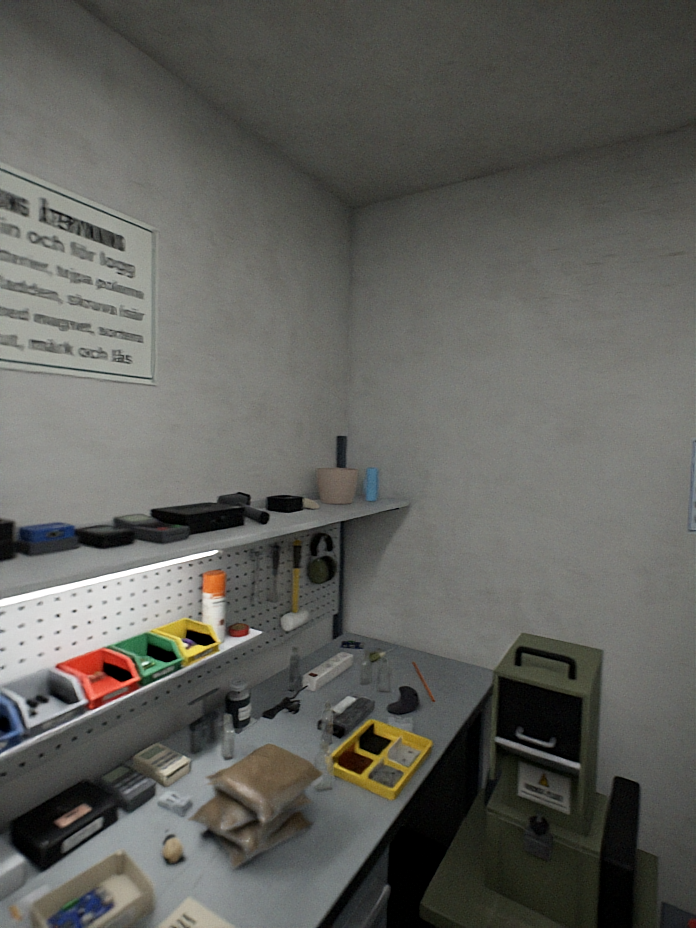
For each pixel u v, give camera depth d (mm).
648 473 1625
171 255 1405
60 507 1177
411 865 2092
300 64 1332
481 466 1909
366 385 2160
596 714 1246
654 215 1596
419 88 1413
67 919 877
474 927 1202
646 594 1638
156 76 1339
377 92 1433
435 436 2003
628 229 1635
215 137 1518
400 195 2038
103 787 1211
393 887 1987
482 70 1338
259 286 1709
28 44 1076
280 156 1769
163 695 1411
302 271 1903
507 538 1866
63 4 1132
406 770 1296
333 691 1697
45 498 1148
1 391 1062
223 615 1450
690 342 1557
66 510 1190
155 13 1181
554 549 1781
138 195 1311
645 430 1626
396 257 2070
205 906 915
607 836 1231
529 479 1819
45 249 1120
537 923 1216
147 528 1145
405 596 2092
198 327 1497
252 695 1659
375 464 2149
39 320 1116
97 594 1231
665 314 1589
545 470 1790
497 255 1856
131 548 1076
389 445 2111
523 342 1816
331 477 1833
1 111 1039
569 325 1735
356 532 2208
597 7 1137
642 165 1609
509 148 1693
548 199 1759
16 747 939
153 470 1387
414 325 2036
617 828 1256
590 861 1174
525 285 1807
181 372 1452
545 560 1798
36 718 1032
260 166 1687
